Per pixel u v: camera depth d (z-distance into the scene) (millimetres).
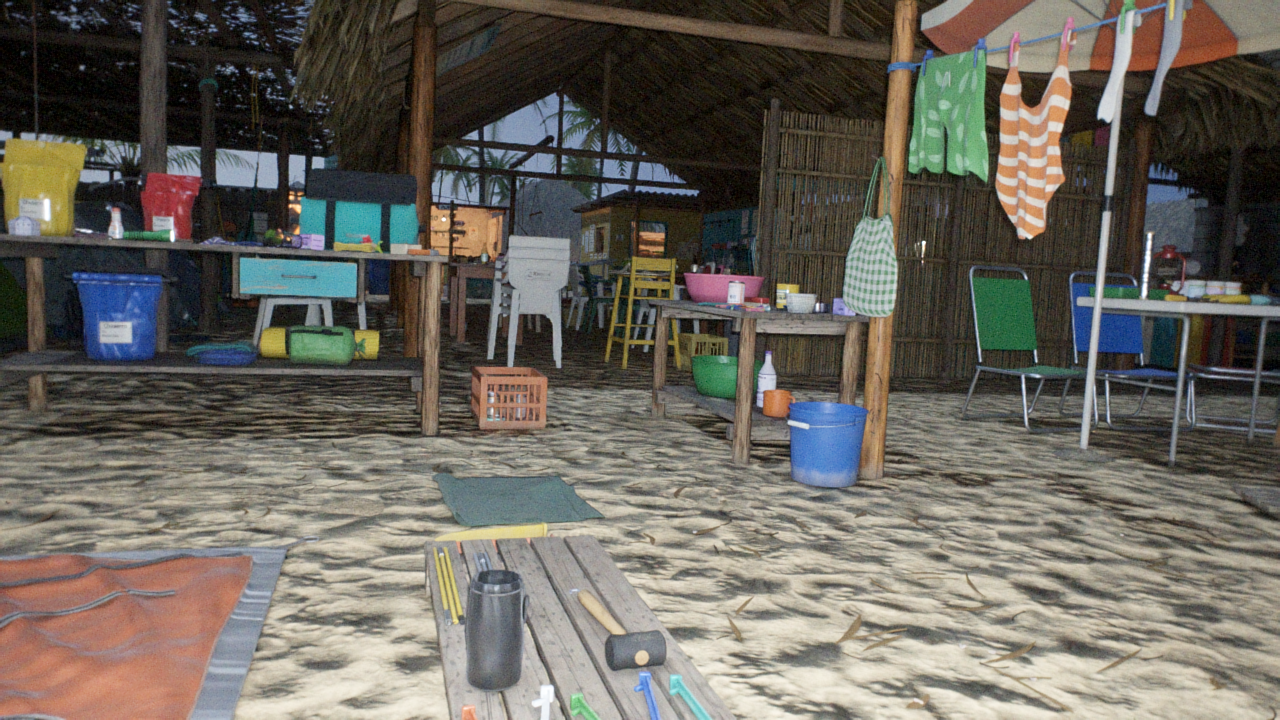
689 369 6803
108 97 10921
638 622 1628
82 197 15741
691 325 13434
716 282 4223
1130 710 1575
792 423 3186
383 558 2199
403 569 2118
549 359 7261
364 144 9557
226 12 6782
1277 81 6973
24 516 2396
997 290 5093
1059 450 4103
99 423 3692
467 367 6390
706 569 2221
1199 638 1921
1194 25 4243
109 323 3590
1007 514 2916
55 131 13638
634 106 15810
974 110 2818
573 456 3493
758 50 11248
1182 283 4283
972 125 2826
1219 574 2381
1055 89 2486
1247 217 12735
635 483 3093
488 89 12496
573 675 1402
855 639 1829
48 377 4925
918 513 2886
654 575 2165
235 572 1964
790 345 7045
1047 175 2513
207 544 2225
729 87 12793
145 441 3411
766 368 3960
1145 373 5124
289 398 4597
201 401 4396
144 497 2614
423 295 4305
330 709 1447
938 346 7289
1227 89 7155
